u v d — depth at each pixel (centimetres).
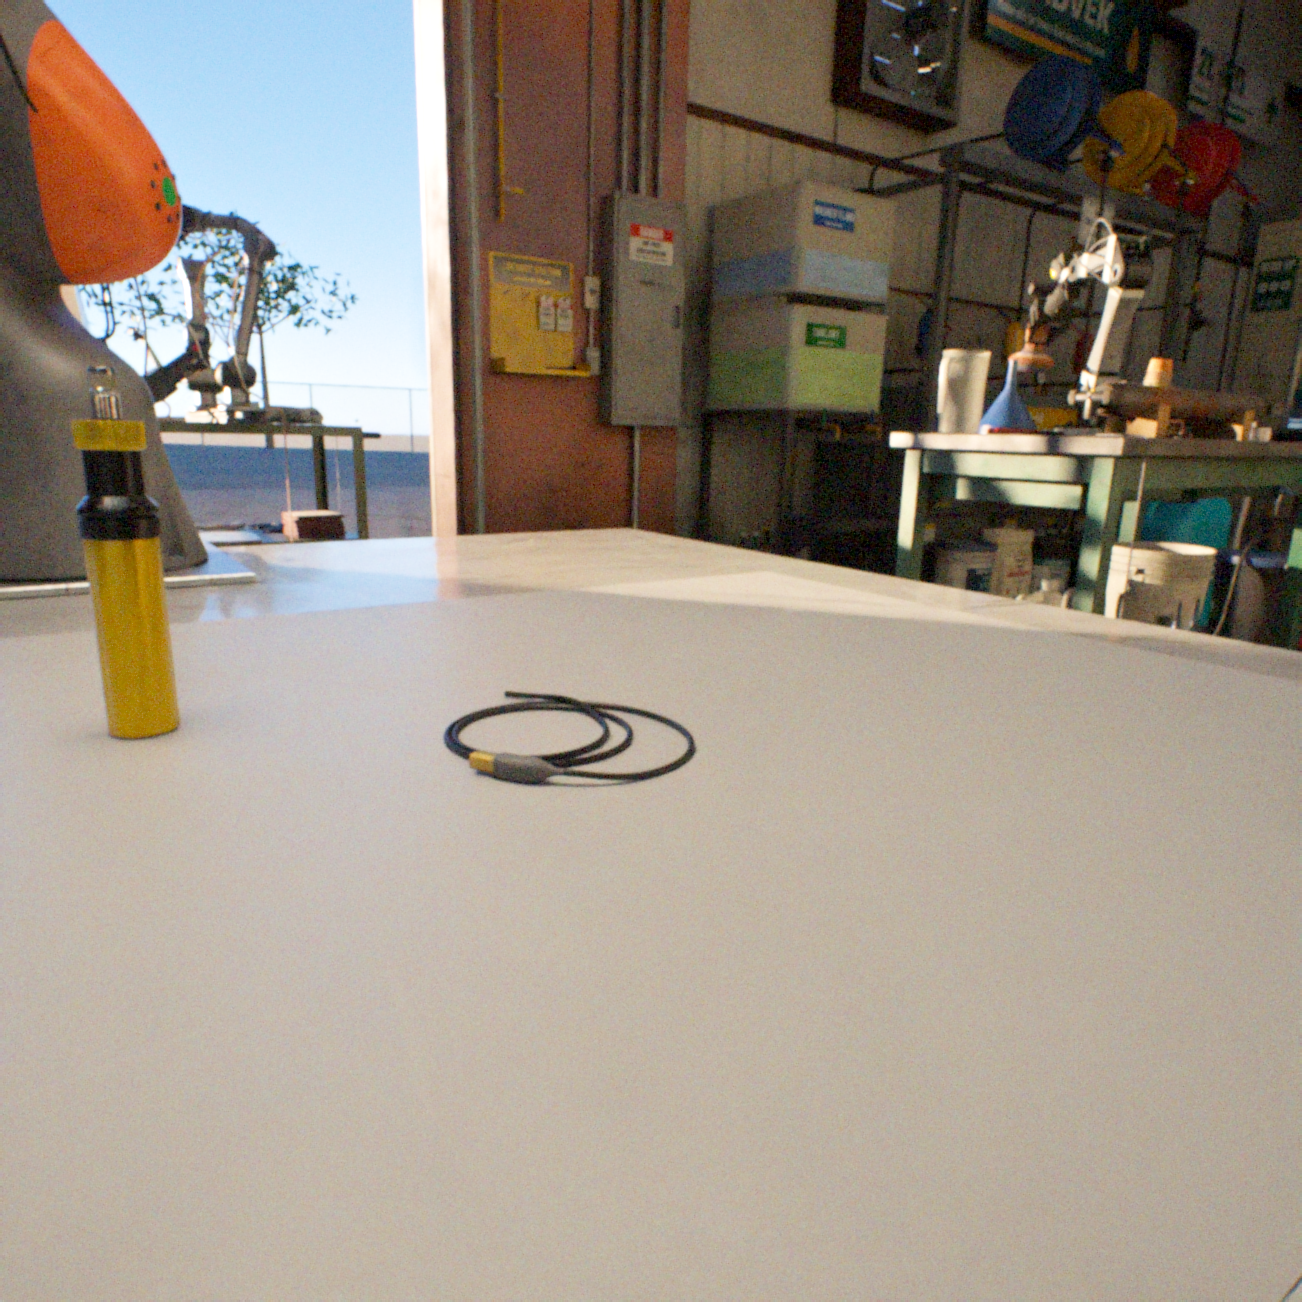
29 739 45.0
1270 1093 22.5
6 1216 18.2
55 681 55.0
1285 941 29.5
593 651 65.8
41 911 29.4
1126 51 599.8
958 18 498.5
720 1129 20.9
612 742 46.7
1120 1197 19.3
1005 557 468.2
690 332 451.8
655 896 31.3
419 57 373.5
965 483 227.5
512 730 48.2
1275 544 311.0
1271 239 741.7
